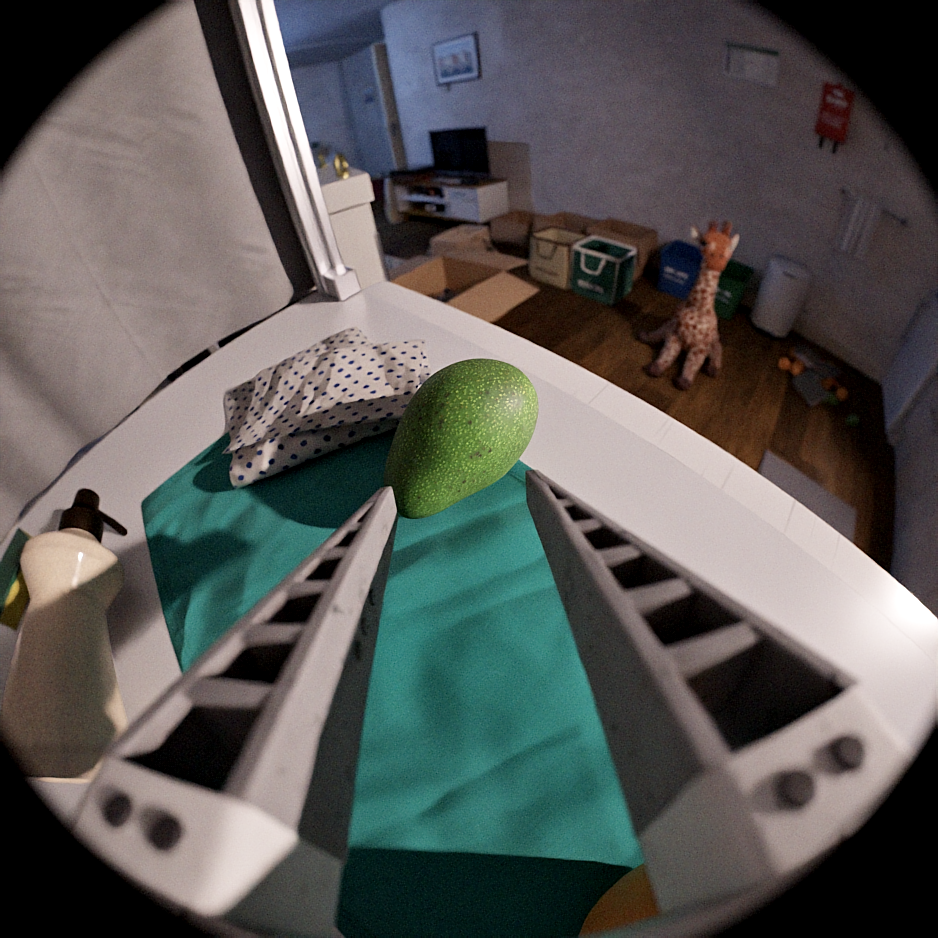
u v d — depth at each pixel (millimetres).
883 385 1238
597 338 1693
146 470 228
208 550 178
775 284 1421
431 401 149
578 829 87
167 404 281
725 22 729
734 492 169
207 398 273
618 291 1819
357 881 77
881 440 1096
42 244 147
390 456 161
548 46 1463
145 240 227
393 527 107
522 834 89
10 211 107
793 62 663
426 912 69
